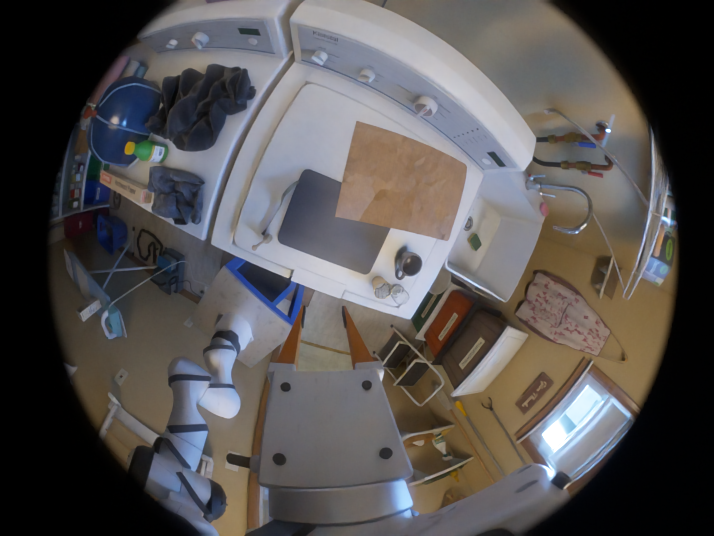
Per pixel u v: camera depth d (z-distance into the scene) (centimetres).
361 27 17.5
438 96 28.4
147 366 49.3
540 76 16.9
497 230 100.5
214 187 37.1
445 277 139.9
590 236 51.3
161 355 63.5
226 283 58.7
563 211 59.3
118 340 40.6
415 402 131.3
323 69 31.9
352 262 49.2
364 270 50.6
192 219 36.4
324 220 44.5
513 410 73.2
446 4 12.2
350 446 5.7
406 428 109.6
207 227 40.5
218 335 50.3
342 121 37.9
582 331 52.5
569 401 42.8
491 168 43.4
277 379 8.9
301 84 33.2
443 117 34.8
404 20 16.8
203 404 29.1
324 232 45.4
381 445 5.8
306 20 15.4
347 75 32.4
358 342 15.3
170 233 107.4
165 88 14.9
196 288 127.4
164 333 77.5
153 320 76.8
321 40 20.8
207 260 123.4
